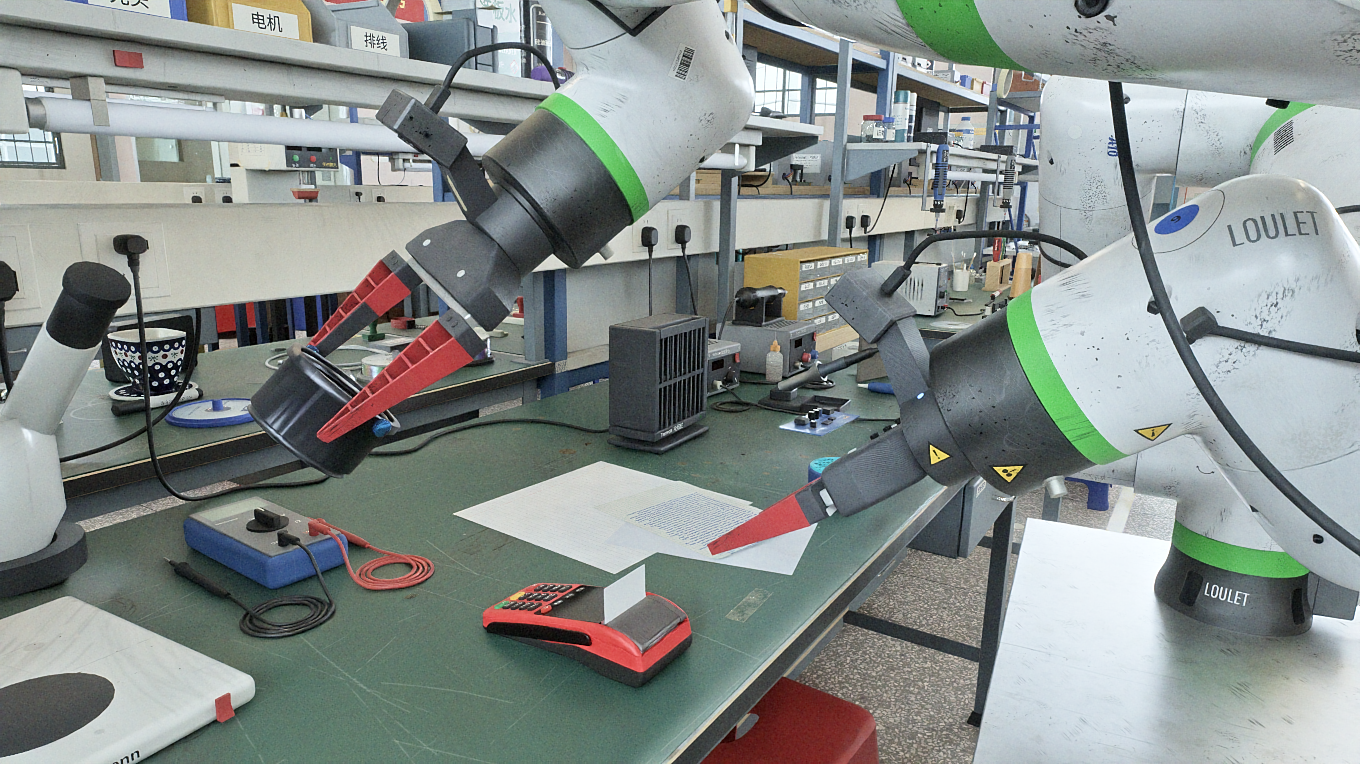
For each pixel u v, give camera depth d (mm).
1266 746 761
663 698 664
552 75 621
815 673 2066
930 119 4025
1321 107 635
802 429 1127
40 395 538
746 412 1504
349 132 923
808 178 2988
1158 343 404
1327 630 966
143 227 970
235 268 1068
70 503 1066
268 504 945
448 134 529
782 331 1750
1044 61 268
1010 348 453
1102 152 783
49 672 648
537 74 1131
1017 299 472
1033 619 974
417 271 613
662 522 1003
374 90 926
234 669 656
